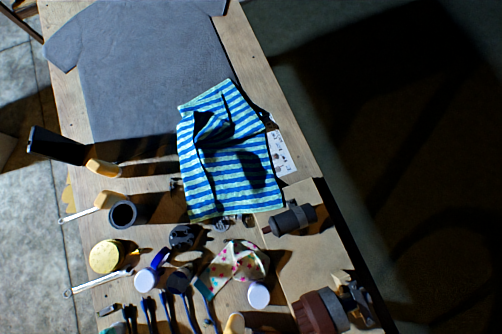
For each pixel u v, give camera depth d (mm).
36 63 1762
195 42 737
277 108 667
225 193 584
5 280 1390
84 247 611
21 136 1619
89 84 727
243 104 667
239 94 676
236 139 634
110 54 749
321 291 467
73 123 703
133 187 641
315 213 516
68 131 698
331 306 432
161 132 670
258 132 649
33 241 1435
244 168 601
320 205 576
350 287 451
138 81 717
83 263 1381
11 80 1741
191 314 555
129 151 663
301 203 580
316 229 563
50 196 1498
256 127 635
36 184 1525
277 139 644
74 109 715
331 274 534
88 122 700
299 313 486
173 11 773
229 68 705
